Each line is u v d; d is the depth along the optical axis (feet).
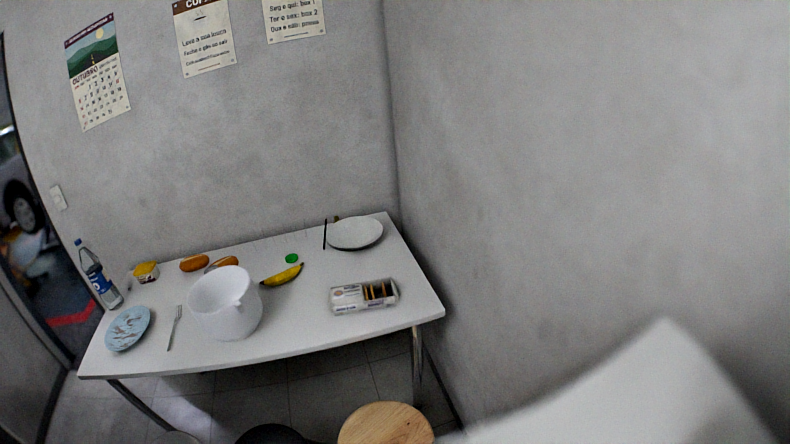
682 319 0.666
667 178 0.685
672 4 0.428
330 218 4.181
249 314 2.353
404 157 3.597
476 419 2.920
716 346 0.507
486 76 1.571
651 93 0.654
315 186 3.883
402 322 2.537
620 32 0.673
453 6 1.624
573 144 1.095
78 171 2.650
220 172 3.410
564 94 1.056
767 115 0.266
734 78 0.337
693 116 0.526
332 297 2.622
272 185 3.705
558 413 0.502
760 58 0.222
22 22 1.152
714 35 0.343
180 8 2.260
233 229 3.838
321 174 3.824
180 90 2.760
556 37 0.973
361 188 4.082
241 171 3.491
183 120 2.945
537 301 1.592
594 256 1.105
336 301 2.586
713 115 0.453
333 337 2.455
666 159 0.672
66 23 1.635
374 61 3.269
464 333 2.872
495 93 1.542
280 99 3.203
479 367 2.627
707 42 0.377
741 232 0.427
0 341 2.133
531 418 0.509
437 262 3.269
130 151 2.860
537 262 1.538
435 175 2.766
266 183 3.668
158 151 3.005
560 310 1.390
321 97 3.330
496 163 1.737
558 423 0.482
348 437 2.466
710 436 0.283
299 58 3.022
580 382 0.550
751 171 0.366
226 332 2.229
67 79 2.026
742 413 0.263
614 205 0.949
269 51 2.881
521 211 1.599
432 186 2.910
